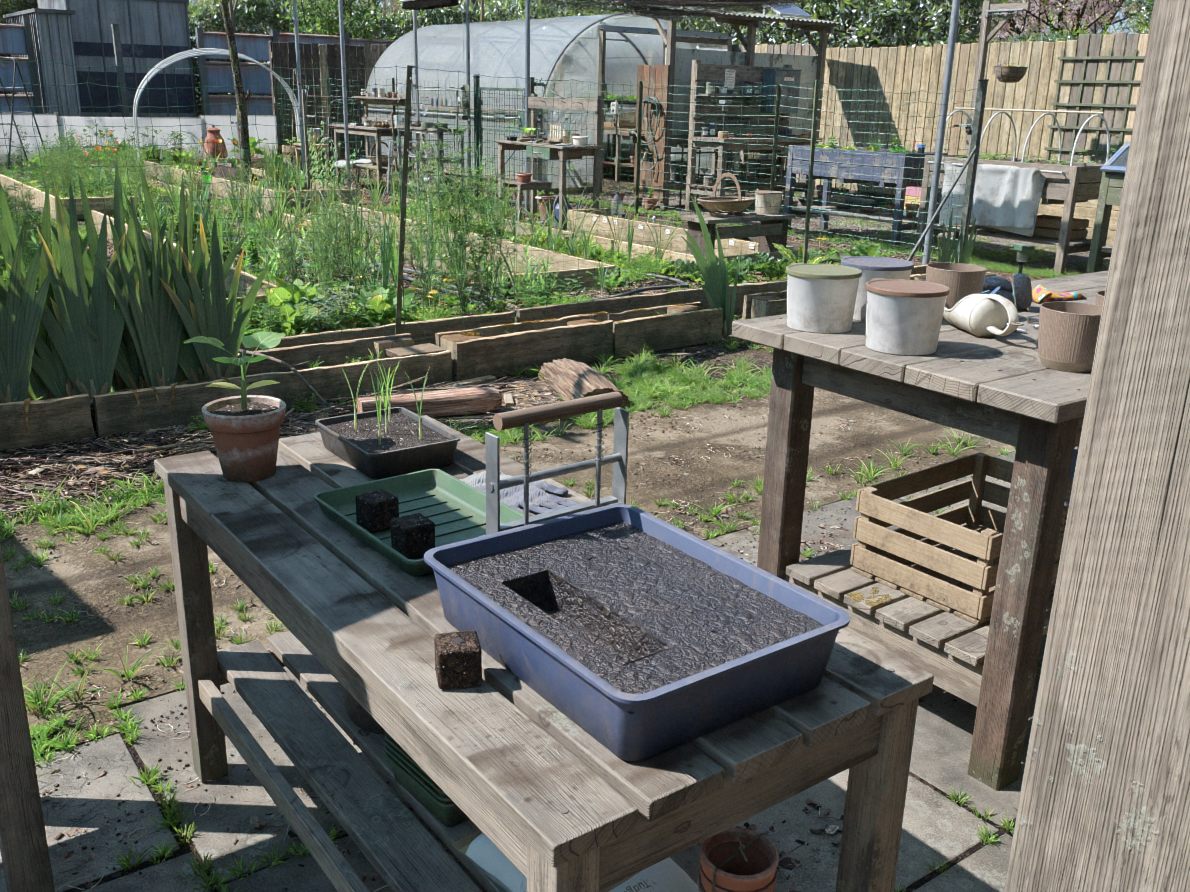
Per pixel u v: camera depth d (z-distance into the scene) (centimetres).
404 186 481.9
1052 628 44.6
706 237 558.9
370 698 127.7
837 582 235.3
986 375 190.6
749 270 663.0
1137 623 41.6
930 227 742.7
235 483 175.7
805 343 215.0
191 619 191.4
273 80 1664.1
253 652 200.1
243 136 1222.2
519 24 1489.7
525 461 140.2
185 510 182.1
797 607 122.5
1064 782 45.3
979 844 191.1
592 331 518.2
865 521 235.6
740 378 495.9
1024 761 214.9
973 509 263.5
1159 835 42.3
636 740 103.3
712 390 472.4
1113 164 784.7
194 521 178.6
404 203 484.0
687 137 1205.6
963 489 261.5
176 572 190.2
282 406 176.6
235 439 172.7
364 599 137.2
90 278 394.7
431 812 156.0
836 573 239.8
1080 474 42.5
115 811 193.2
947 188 878.4
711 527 328.2
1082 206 987.6
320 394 440.9
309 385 428.4
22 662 242.4
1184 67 36.9
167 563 294.7
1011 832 192.9
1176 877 42.0
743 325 228.1
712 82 1209.1
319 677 192.3
